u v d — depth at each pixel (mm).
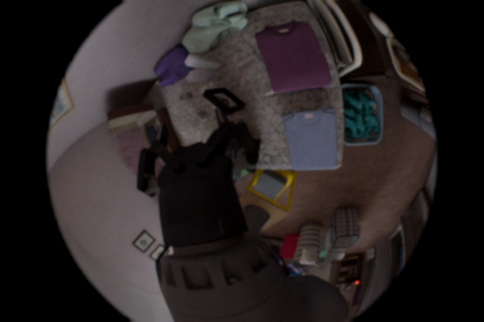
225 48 443
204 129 774
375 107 436
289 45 289
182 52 478
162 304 570
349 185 994
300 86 357
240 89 538
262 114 559
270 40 304
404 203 482
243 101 565
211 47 460
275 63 347
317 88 371
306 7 167
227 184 94
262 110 548
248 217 835
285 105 489
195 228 61
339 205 1164
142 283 702
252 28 339
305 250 1121
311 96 416
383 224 820
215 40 408
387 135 546
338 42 209
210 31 310
